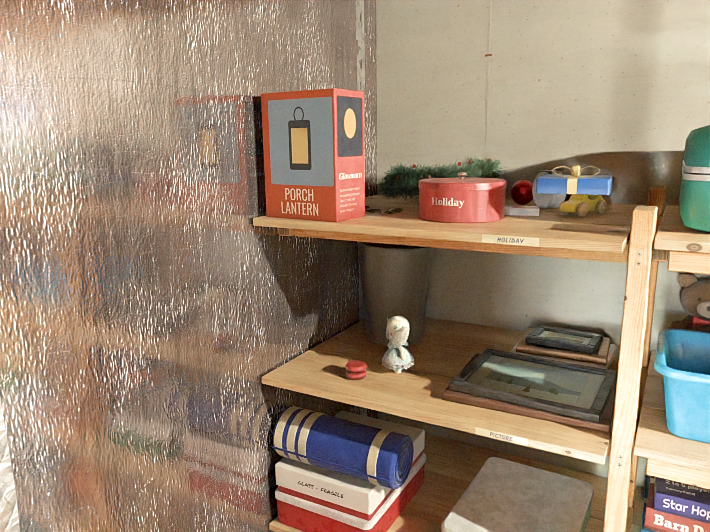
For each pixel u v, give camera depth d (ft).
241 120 4.411
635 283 3.520
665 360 4.004
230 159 4.346
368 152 6.222
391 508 5.093
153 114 3.683
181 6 3.798
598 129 5.262
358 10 5.759
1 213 2.918
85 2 3.204
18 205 2.989
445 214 4.175
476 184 4.081
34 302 3.114
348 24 5.620
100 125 3.359
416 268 5.303
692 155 3.507
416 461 5.569
